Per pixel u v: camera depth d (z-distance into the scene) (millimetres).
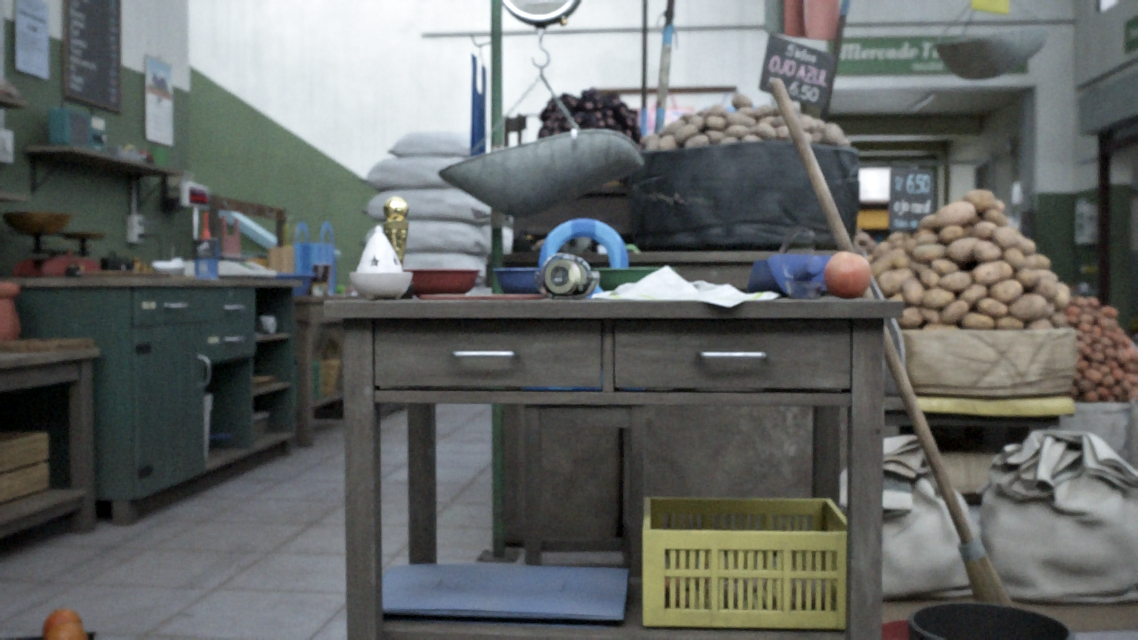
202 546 3334
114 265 3630
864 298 1884
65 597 2768
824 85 4148
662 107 3815
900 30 11138
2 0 3751
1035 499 2723
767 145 3205
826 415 2072
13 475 3222
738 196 3220
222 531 3543
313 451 5295
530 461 2593
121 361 3597
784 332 1665
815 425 2077
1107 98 9482
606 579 1987
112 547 3313
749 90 11301
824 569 2031
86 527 3493
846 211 3312
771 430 3172
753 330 1669
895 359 1995
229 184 11861
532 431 2591
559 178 2790
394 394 1728
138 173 4707
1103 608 2635
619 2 11407
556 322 1698
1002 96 11687
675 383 1683
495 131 3157
